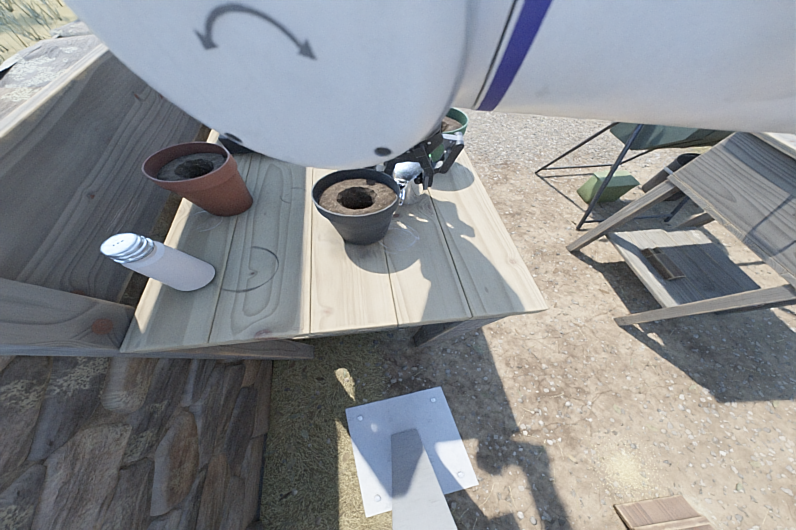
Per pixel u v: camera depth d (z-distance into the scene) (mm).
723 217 761
